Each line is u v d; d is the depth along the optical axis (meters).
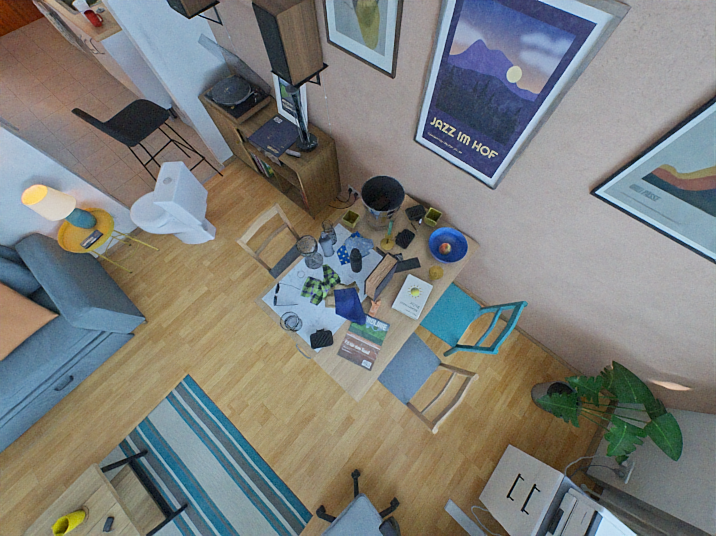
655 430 1.273
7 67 3.531
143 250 2.527
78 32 2.678
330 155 2.040
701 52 0.630
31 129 3.115
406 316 1.531
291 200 2.511
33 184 1.812
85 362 1.971
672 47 0.653
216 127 2.545
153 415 2.010
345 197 2.632
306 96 1.834
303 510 1.794
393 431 1.966
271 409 2.025
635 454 1.635
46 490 1.853
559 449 1.916
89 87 3.374
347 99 1.577
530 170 1.132
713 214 0.822
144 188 2.791
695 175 0.785
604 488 1.783
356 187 2.319
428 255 1.670
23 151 1.682
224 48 2.107
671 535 1.308
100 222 2.062
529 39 0.816
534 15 0.770
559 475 1.376
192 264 2.470
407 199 1.824
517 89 0.936
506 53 0.881
